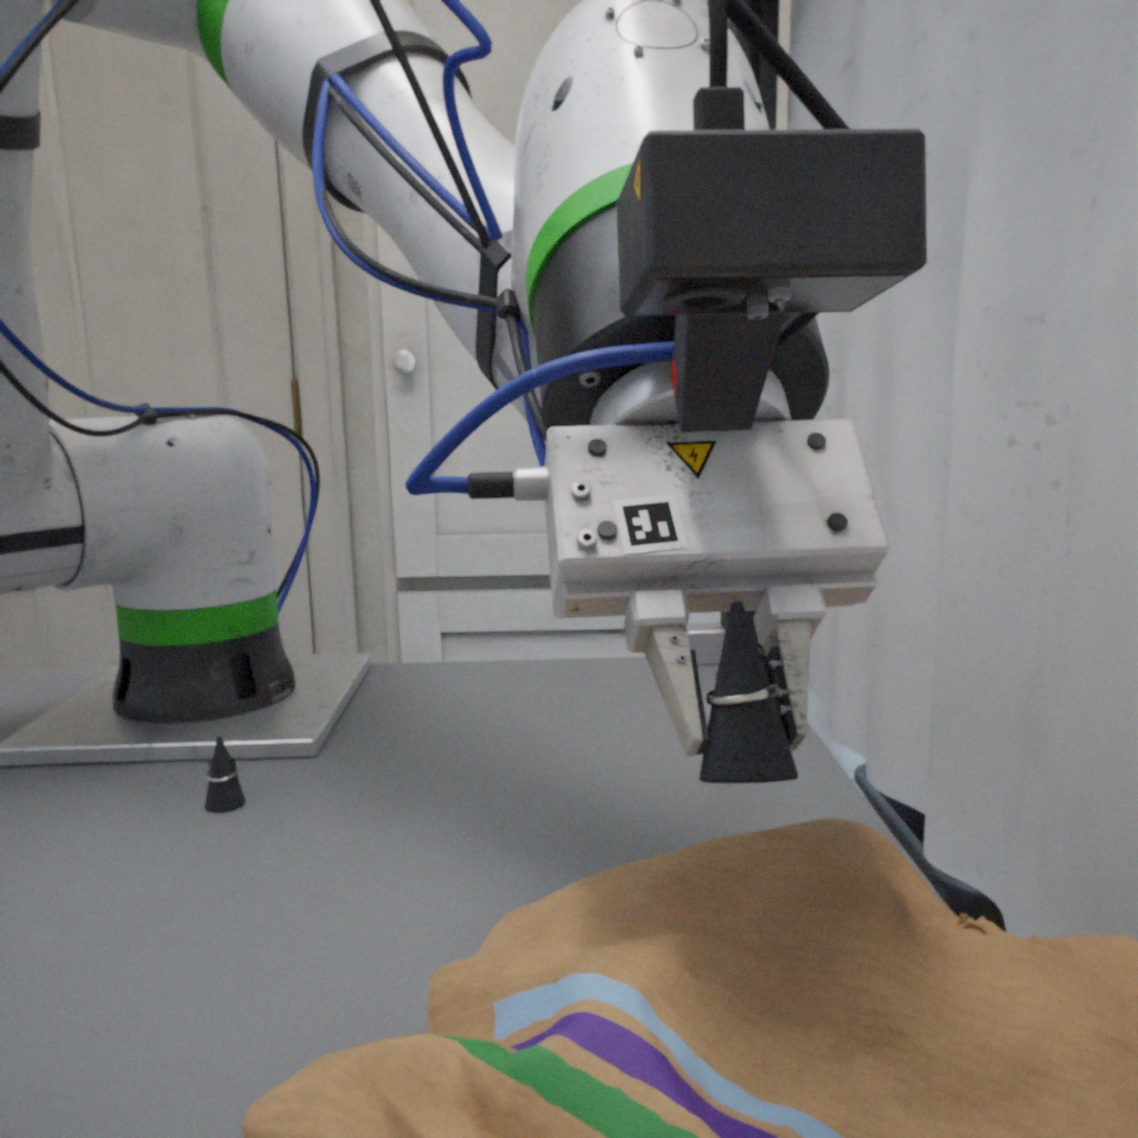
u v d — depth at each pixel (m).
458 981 0.318
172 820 0.684
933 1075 0.268
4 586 0.744
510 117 1.332
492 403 0.306
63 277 1.654
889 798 1.533
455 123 0.452
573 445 0.311
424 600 1.453
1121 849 0.402
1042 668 0.477
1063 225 0.459
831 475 0.311
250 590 0.856
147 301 1.672
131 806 0.709
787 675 0.286
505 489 0.320
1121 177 0.392
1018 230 0.499
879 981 0.287
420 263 0.549
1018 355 0.506
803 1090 0.273
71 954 0.528
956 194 0.588
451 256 0.523
